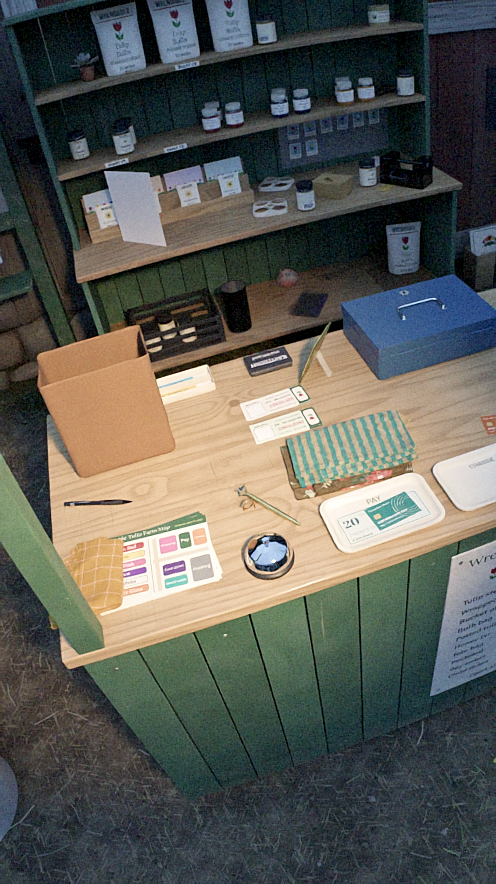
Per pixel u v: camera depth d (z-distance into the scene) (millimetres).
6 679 1915
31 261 2488
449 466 1131
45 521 2424
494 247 3230
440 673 1428
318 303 2691
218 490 1176
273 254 2826
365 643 1222
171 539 1094
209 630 1034
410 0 2123
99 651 954
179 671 1092
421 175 2268
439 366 1360
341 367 1404
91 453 1216
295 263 2887
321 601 1075
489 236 3197
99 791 1614
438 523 1046
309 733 1441
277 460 1214
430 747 1591
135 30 1950
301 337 3120
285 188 2470
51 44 2021
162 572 1043
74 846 1502
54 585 830
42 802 1602
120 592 1003
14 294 2423
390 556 1014
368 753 1607
